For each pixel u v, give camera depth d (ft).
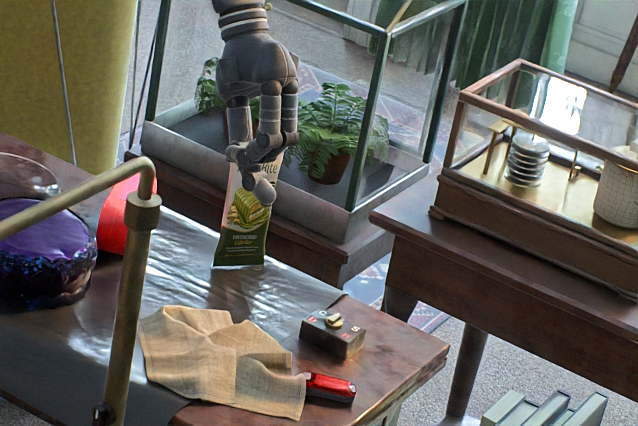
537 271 8.392
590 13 17.286
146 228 5.029
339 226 9.047
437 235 8.539
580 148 8.164
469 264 8.433
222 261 7.865
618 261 8.250
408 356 7.489
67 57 10.919
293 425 6.870
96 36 10.892
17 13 10.718
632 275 8.234
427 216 8.704
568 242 8.362
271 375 7.006
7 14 10.716
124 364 5.270
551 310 8.384
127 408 6.836
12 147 8.563
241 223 7.762
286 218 9.220
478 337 10.207
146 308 7.446
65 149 11.237
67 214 7.567
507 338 8.573
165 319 7.255
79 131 11.196
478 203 8.563
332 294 7.804
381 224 8.636
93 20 10.832
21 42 10.815
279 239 9.311
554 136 8.215
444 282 8.666
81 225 7.500
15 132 11.113
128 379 5.318
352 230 9.095
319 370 7.262
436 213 8.699
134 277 5.122
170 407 6.809
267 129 6.684
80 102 11.093
